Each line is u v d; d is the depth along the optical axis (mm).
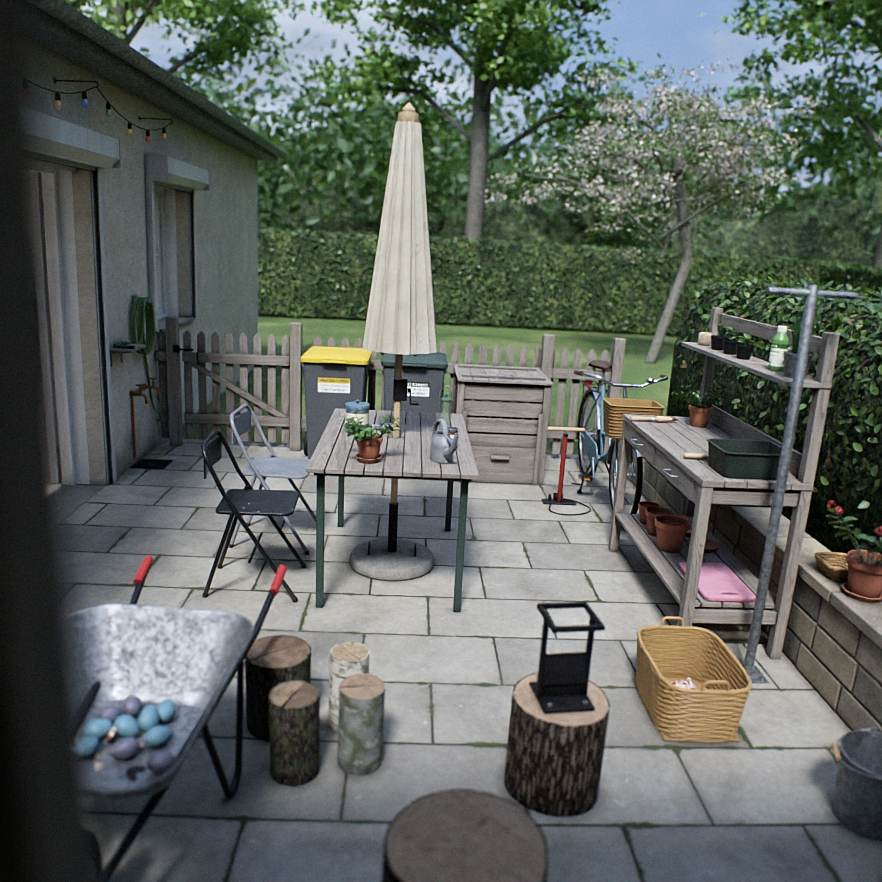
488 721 2893
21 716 326
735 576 3656
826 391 3132
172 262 7075
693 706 2757
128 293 5579
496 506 5327
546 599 3943
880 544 2854
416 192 3719
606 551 4622
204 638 2415
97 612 2418
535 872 1685
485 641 3489
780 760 2731
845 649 3008
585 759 2371
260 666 2638
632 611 3855
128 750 2051
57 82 4277
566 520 5121
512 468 5825
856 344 4108
